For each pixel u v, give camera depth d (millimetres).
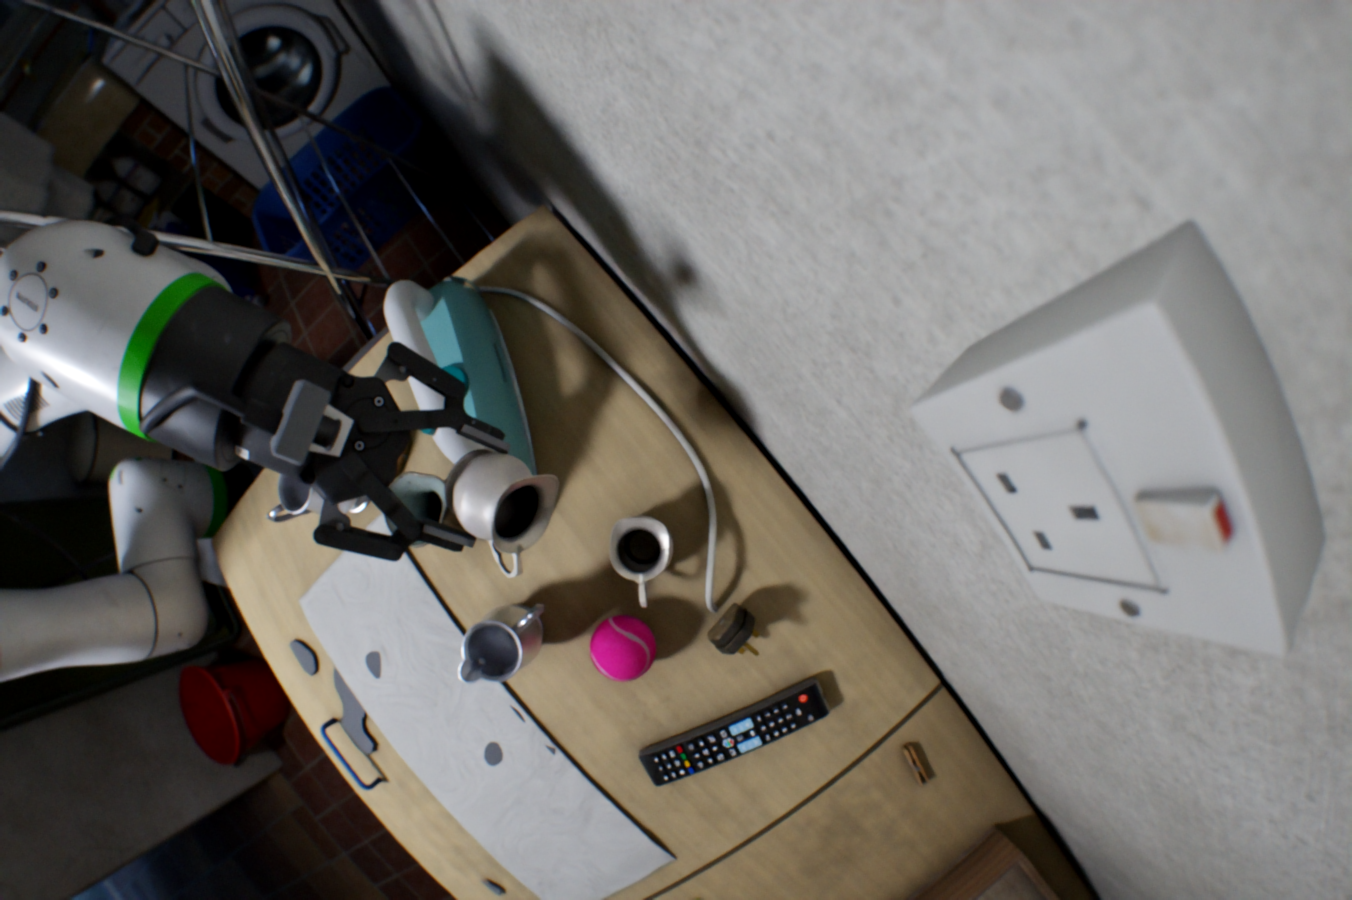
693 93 151
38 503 500
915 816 424
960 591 269
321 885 897
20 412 128
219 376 154
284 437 149
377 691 431
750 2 95
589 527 462
